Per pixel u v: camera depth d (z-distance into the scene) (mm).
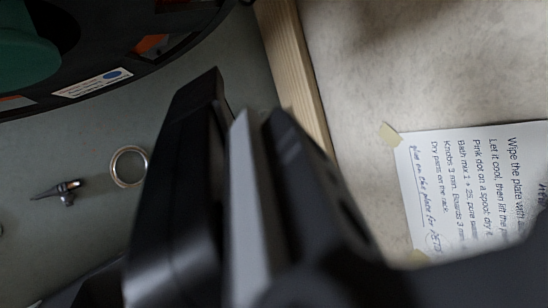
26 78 82
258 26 433
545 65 180
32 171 283
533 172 202
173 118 65
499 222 232
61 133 297
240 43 416
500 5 190
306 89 379
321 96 386
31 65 76
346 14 304
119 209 325
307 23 362
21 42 65
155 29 120
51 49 74
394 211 338
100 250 314
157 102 350
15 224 276
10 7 68
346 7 300
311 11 349
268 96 441
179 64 366
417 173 289
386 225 358
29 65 76
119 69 147
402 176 306
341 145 384
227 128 62
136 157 336
